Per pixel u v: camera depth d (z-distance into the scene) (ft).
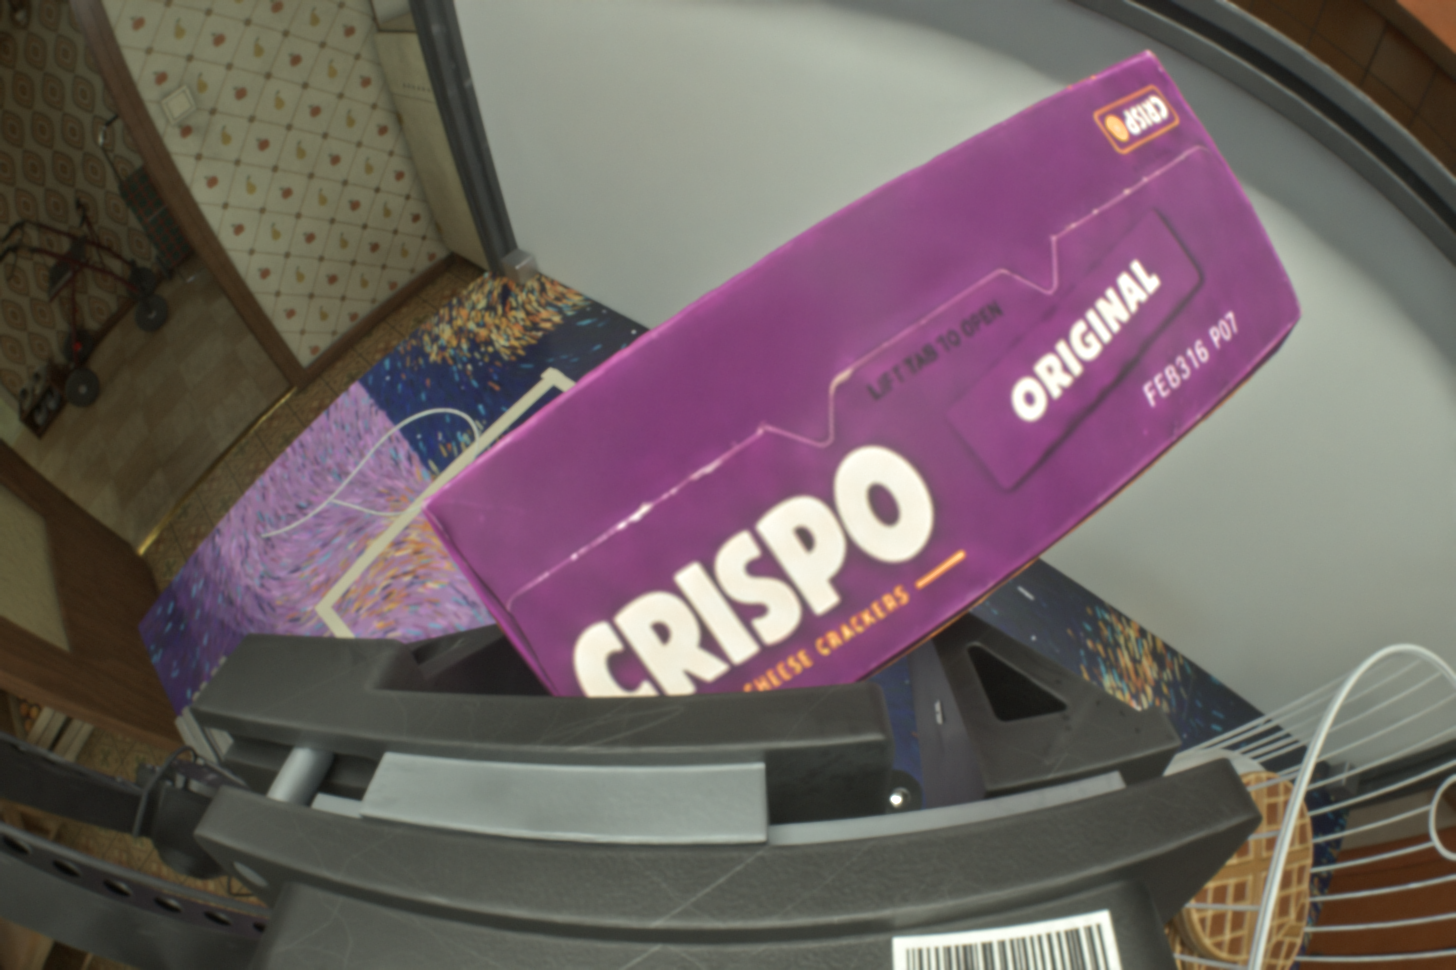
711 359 0.275
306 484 2.199
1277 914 0.928
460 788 0.165
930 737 0.319
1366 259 0.663
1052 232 0.265
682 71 1.452
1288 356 0.943
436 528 0.289
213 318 6.369
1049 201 0.263
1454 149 1.007
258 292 4.543
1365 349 0.772
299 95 3.710
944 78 1.068
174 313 6.544
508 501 0.284
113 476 5.056
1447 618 0.841
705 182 1.751
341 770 0.197
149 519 4.767
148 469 5.101
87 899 0.343
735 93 1.422
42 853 0.330
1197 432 1.262
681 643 0.284
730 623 0.283
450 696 0.191
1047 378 0.269
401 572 2.014
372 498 2.167
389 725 0.178
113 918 0.366
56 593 2.570
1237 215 0.256
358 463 2.250
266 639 0.221
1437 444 0.706
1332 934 2.168
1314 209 0.699
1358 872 2.271
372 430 2.334
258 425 5.371
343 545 2.063
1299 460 1.066
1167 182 0.256
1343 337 0.804
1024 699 0.282
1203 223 0.258
